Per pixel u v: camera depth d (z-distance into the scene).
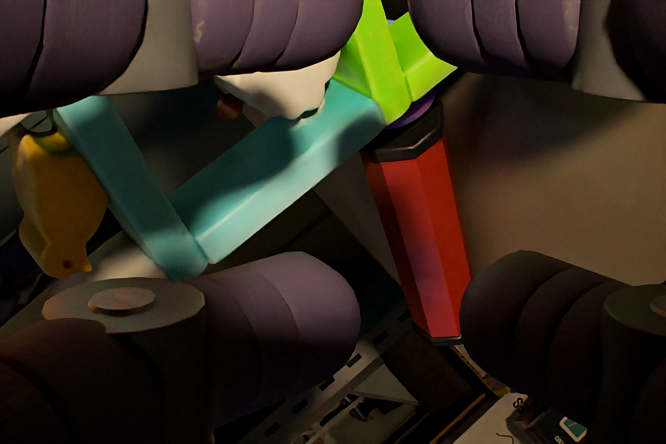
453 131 0.296
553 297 0.102
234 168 0.197
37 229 0.168
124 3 0.071
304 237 1.524
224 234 0.188
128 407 0.079
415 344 2.015
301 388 0.107
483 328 0.109
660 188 0.219
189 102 0.702
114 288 0.096
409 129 0.280
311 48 0.098
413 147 0.275
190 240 0.184
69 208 0.164
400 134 0.280
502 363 0.106
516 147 0.268
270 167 0.194
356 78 0.201
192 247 0.185
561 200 0.267
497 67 0.097
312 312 0.105
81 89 0.073
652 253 0.243
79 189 0.164
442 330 0.366
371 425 3.422
